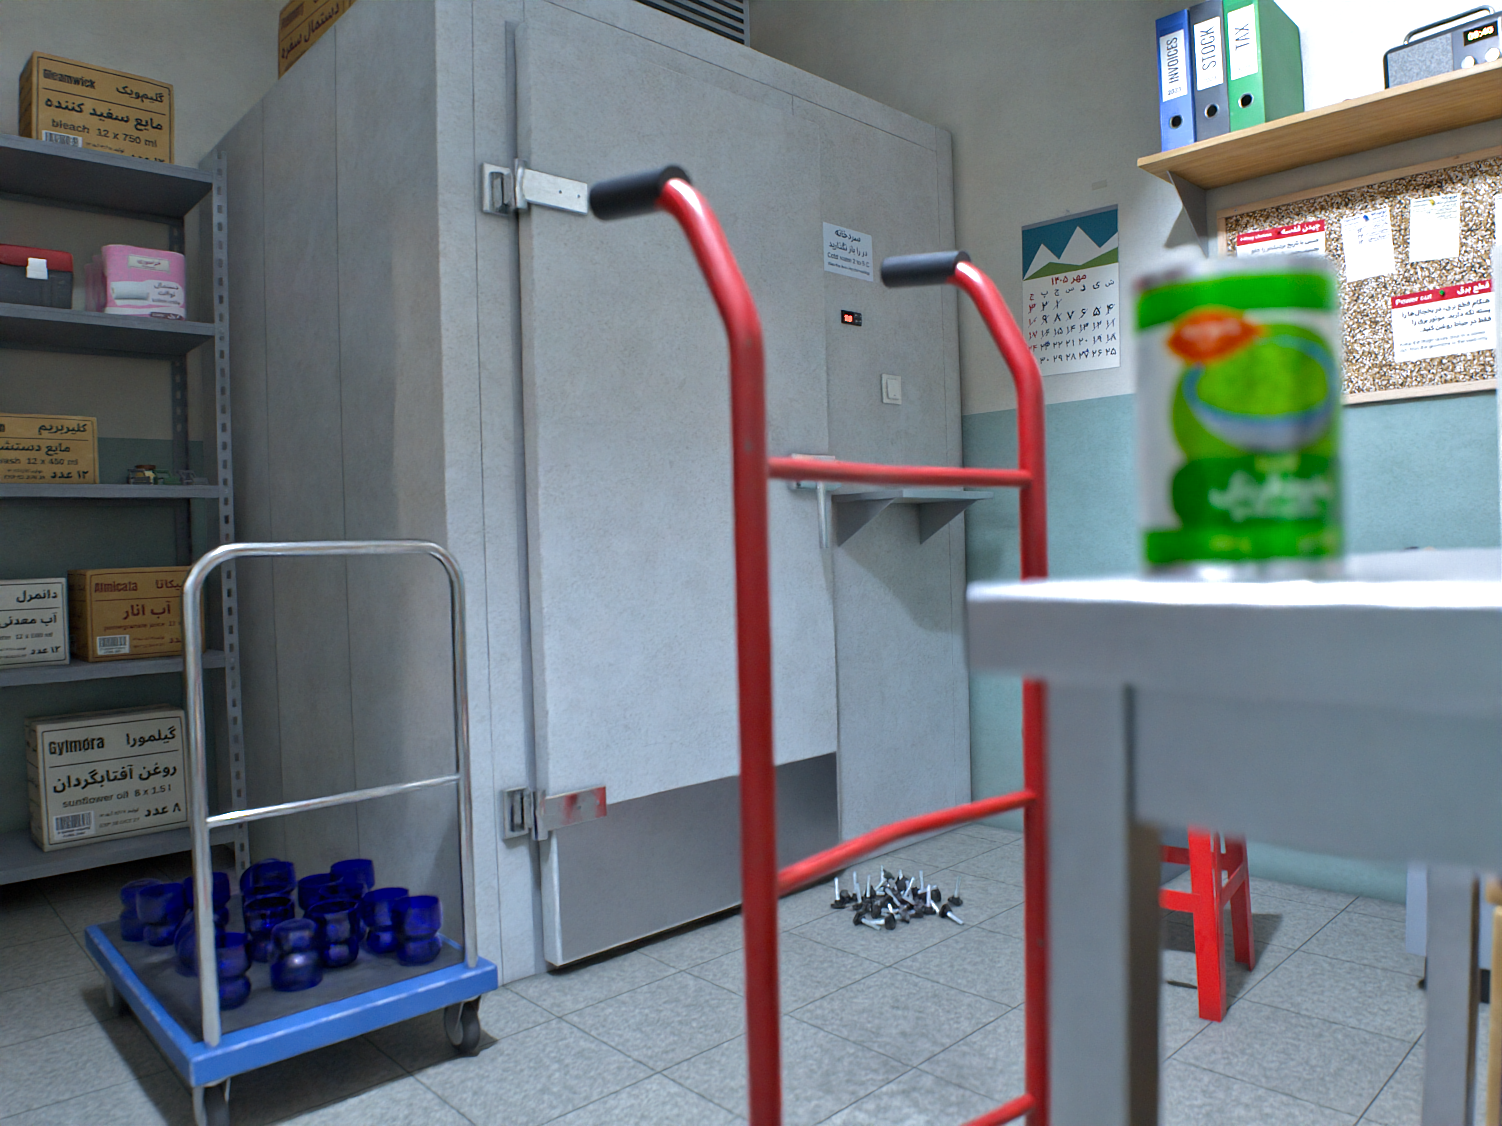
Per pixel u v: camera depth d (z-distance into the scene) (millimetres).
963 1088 1621
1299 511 341
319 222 2430
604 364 2183
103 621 2665
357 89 2259
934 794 3059
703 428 2370
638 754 2235
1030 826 936
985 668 360
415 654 2120
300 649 2597
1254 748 318
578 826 2125
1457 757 277
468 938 1743
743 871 697
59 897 2645
